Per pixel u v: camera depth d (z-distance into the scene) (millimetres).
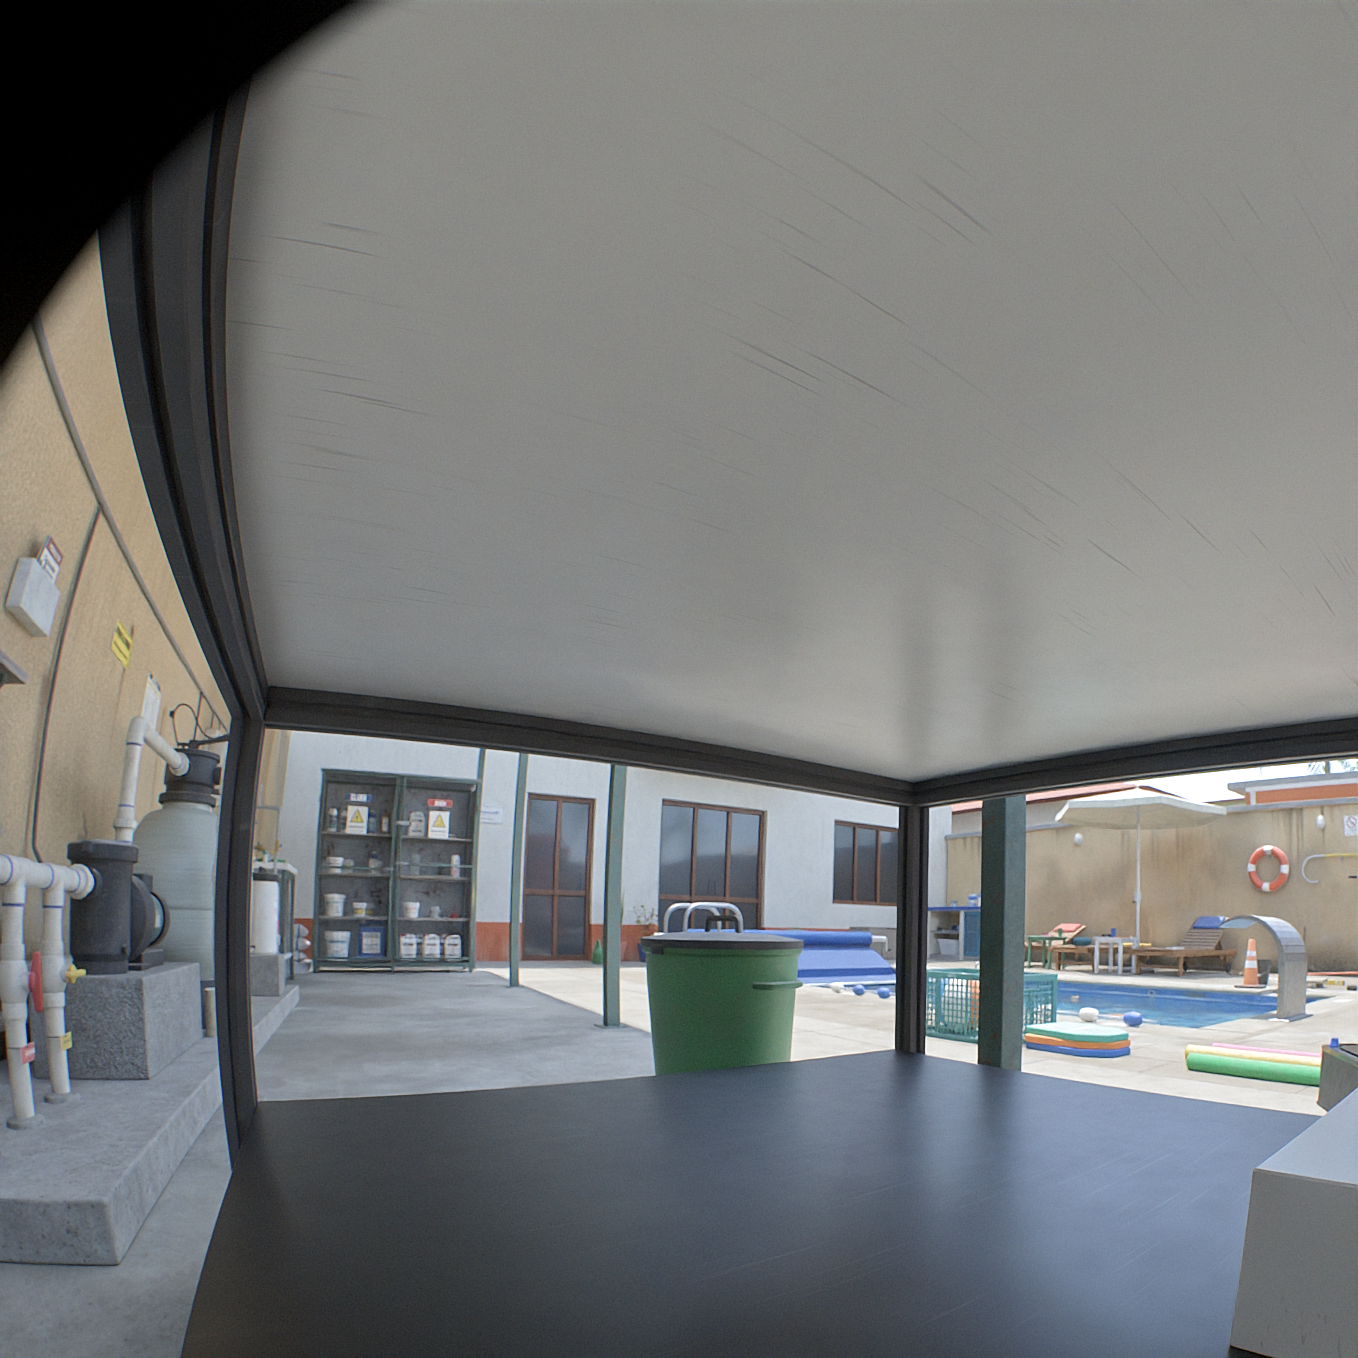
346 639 603
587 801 9447
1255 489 420
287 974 4789
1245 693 851
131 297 98
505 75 114
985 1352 391
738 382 336
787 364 324
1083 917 11689
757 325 291
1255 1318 369
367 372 255
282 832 6532
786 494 462
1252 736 1005
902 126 173
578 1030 3169
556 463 390
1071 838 11876
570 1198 592
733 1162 741
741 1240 543
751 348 308
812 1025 3723
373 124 110
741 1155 767
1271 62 118
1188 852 10316
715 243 231
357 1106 774
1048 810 14226
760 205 211
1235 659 742
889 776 1458
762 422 376
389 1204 505
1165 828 10378
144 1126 803
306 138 99
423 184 152
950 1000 3437
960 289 269
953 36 129
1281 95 132
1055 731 1093
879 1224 593
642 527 491
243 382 218
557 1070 2254
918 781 1504
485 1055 2396
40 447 587
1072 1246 547
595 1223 544
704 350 306
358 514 391
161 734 2132
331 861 5447
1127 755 1160
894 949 12355
